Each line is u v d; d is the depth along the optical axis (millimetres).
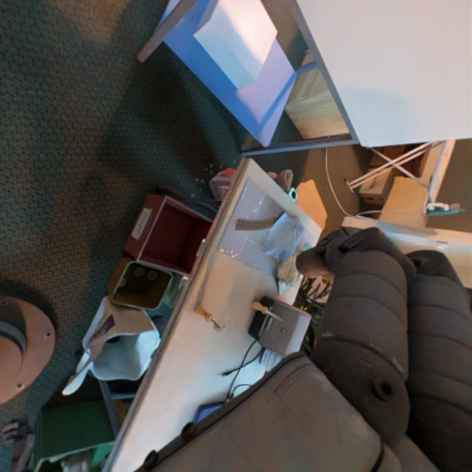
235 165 1618
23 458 641
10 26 817
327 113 1683
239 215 731
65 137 979
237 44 1028
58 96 938
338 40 646
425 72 636
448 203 3079
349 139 1043
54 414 1127
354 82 747
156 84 1172
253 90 1304
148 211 1167
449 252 2421
